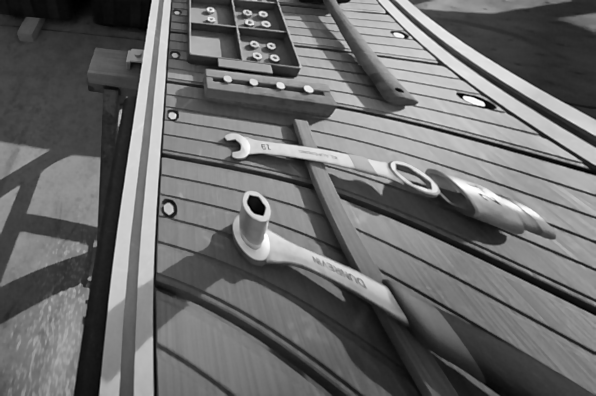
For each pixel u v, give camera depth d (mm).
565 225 506
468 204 475
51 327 955
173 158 527
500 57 1682
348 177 499
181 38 724
